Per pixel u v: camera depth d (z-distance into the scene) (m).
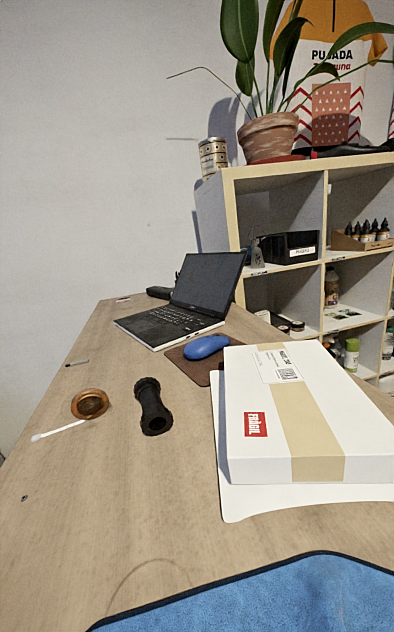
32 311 1.222
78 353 0.627
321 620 0.150
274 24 0.867
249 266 1.056
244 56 0.812
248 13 0.750
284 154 0.899
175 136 1.117
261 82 1.126
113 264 1.238
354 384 0.288
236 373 0.344
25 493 0.274
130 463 0.292
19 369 1.303
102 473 0.285
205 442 0.307
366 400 0.261
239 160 1.215
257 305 1.519
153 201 1.185
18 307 1.200
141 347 0.609
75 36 0.932
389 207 1.011
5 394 1.330
